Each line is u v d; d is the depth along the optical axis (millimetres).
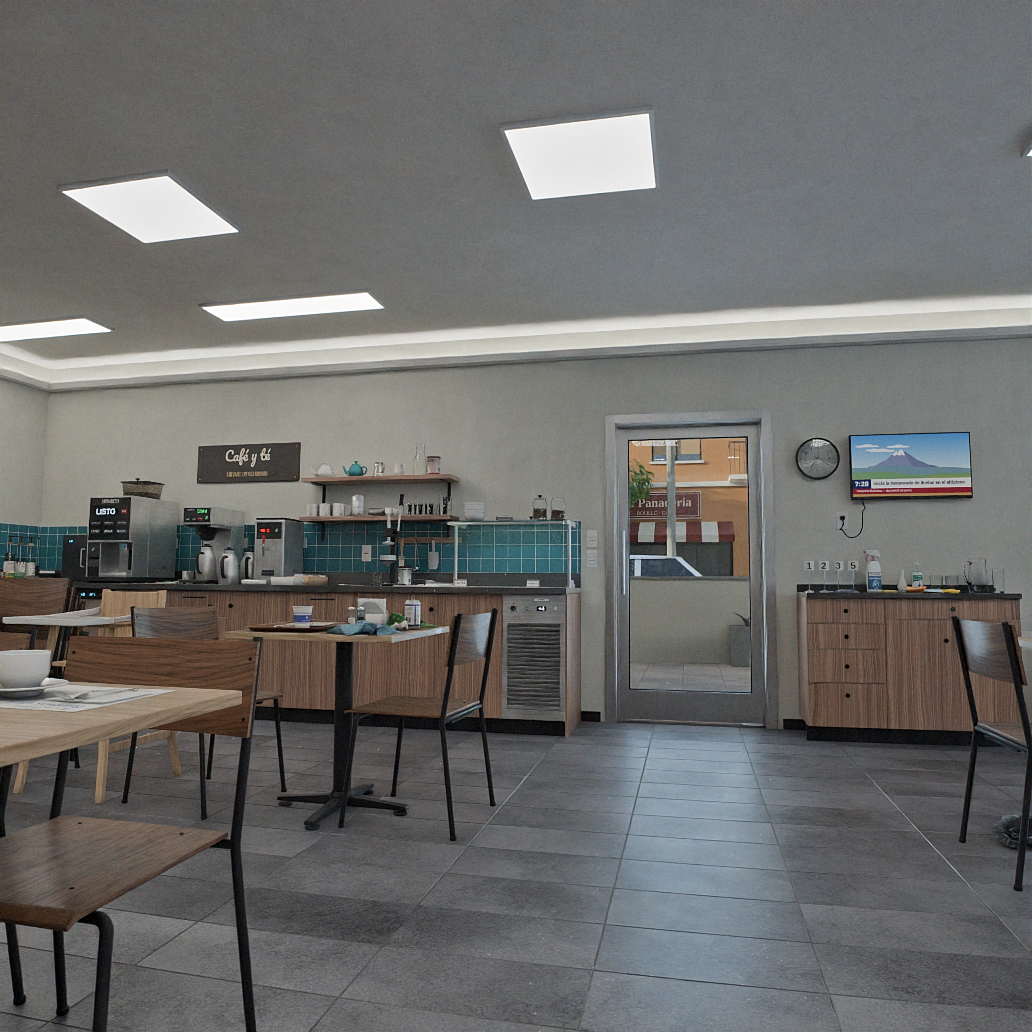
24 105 2841
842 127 2978
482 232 3944
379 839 2810
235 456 6027
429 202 3629
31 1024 1570
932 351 4993
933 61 2574
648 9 2368
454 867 2539
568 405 5497
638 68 2652
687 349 5247
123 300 4903
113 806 3151
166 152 3185
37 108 2862
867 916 2152
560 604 4762
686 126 2995
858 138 3050
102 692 1323
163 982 1764
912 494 4887
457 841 2798
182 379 6104
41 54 2557
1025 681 2368
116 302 4938
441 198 3590
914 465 4899
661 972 1846
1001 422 4864
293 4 2350
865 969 1849
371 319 5275
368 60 2618
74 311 5100
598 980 1808
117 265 4349
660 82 2727
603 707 5259
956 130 2974
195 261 4303
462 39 2513
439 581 5570
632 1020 1637
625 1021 1633
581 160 3210
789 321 5211
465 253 4200
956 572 4847
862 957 1910
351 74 2692
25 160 3227
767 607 5067
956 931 2046
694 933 2057
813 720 4567
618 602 5377
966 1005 1675
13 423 6147
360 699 4993
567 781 3665
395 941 2002
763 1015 1652
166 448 6196
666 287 4663
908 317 5044
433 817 3084
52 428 6466
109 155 3201
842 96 2783
